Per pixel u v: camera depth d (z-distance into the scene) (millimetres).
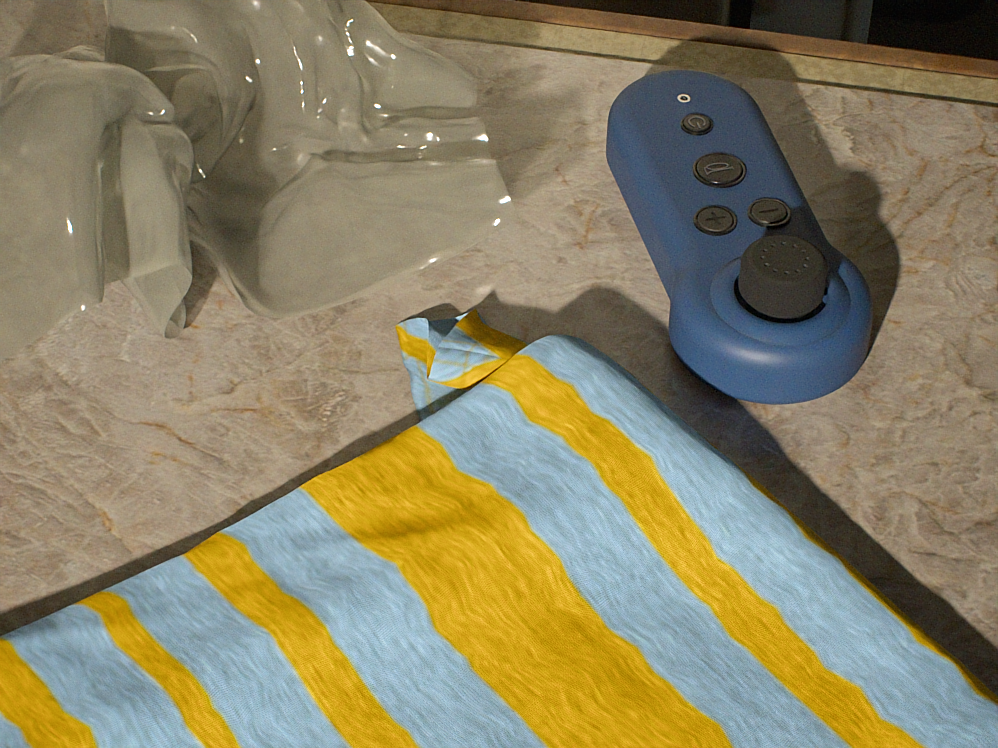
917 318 743
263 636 627
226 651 623
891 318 743
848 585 649
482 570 644
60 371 718
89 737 602
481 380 700
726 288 714
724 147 765
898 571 669
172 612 636
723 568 656
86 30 839
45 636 626
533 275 753
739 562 657
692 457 671
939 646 636
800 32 995
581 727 617
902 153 801
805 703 628
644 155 762
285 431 702
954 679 627
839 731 621
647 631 642
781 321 710
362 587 638
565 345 696
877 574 668
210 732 610
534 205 777
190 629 632
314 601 635
